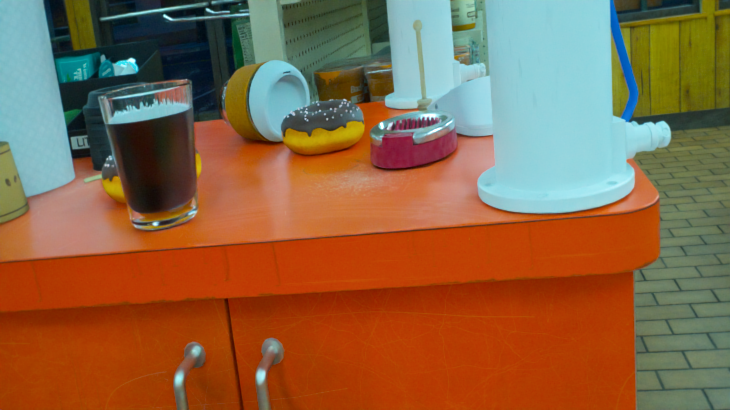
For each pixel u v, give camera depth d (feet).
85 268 1.946
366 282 1.819
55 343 2.098
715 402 6.255
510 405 1.902
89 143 3.037
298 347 1.968
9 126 2.627
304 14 4.579
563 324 1.829
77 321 2.069
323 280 1.837
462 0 6.707
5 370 2.149
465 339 1.882
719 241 9.499
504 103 1.781
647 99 15.249
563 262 1.723
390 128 2.522
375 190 2.134
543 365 1.862
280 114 2.981
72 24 17.037
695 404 6.268
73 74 3.744
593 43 1.691
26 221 2.358
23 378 2.144
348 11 6.056
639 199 1.736
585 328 1.821
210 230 1.982
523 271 1.744
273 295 1.947
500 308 1.847
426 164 2.342
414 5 3.281
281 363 1.988
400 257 1.789
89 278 1.951
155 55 3.758
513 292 1.832
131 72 3.632
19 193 2.446
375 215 1.905
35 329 2.099
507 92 1.762
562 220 1.701
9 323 2.109
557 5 1.653
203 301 1.986
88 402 2.124
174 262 1.897
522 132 1.753
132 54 3.835
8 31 2.591
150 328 2.033
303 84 3.010
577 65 1.684
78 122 3.492
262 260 1.853
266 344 1.975
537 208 1.720
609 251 1.699
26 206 2.478
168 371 2.055
